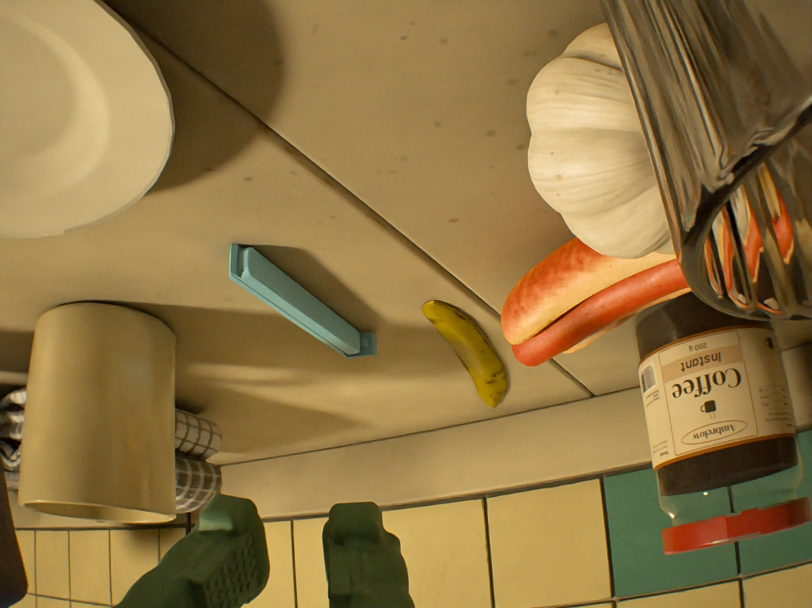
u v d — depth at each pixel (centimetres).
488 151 21.4
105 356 28.4
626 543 47.3
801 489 41.7
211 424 47.1
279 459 64.6
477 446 55.1
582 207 15.3
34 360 28.7
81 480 25.8
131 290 28.8
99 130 16.8
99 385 27.7
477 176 22.7
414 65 17.4
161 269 27.2
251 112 18.8
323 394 45.7
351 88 18.1
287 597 60.2
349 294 30.9
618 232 15.4
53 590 78.2
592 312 26.1
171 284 28.6
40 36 13.9
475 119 19.8
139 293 29.1
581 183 14.8
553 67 15.0
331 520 19.1
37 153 18.2
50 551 80.7
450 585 53.1
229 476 67.1
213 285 29.0
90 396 27.4
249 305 31.3
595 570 47.7
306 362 39.3
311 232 25.5
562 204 15.6
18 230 20.2
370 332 35.3
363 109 19.0
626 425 49.5
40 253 24.8
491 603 50.9
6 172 18.5
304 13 15.3
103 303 29.5
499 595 50.7
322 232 25.5
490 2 15.4
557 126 15.0
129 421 28.0
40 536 82.8
